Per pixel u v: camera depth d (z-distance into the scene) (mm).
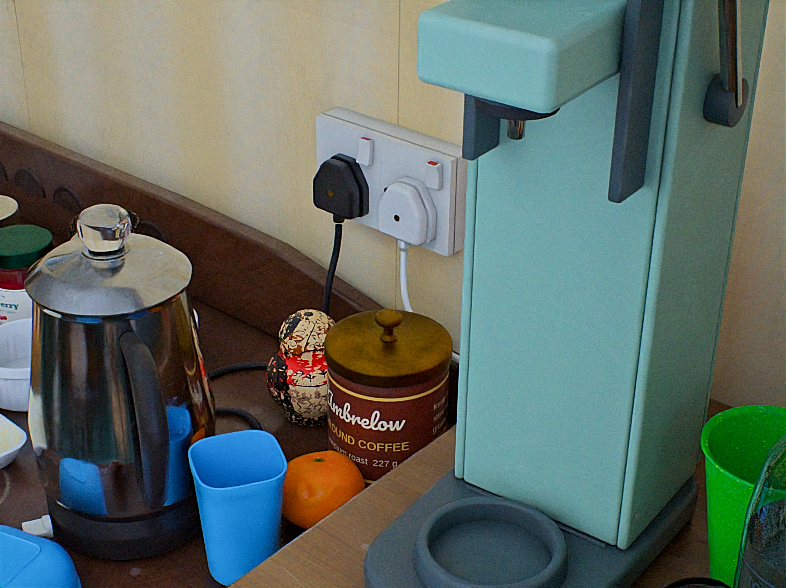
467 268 790
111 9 1330
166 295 911
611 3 642
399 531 819
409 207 1090
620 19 637
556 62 597
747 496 741
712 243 768
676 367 780
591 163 710
